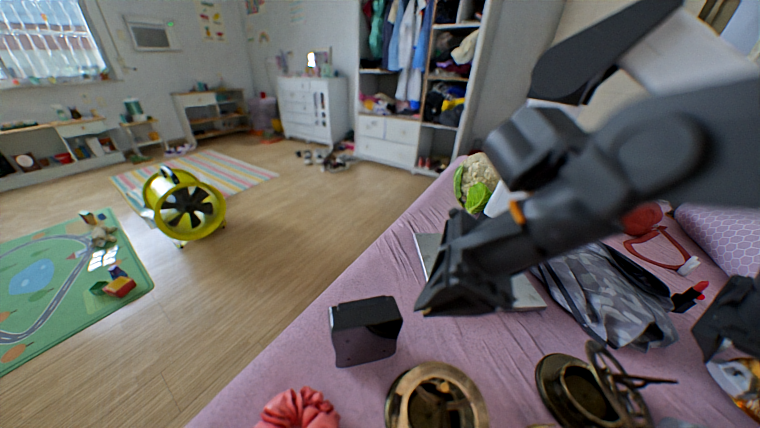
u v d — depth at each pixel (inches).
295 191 77.26
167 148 117.17
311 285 43.43
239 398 10.93
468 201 24.80
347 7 94.32
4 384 25.65
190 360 30.62
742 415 9.70
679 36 6.60
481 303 7.98
